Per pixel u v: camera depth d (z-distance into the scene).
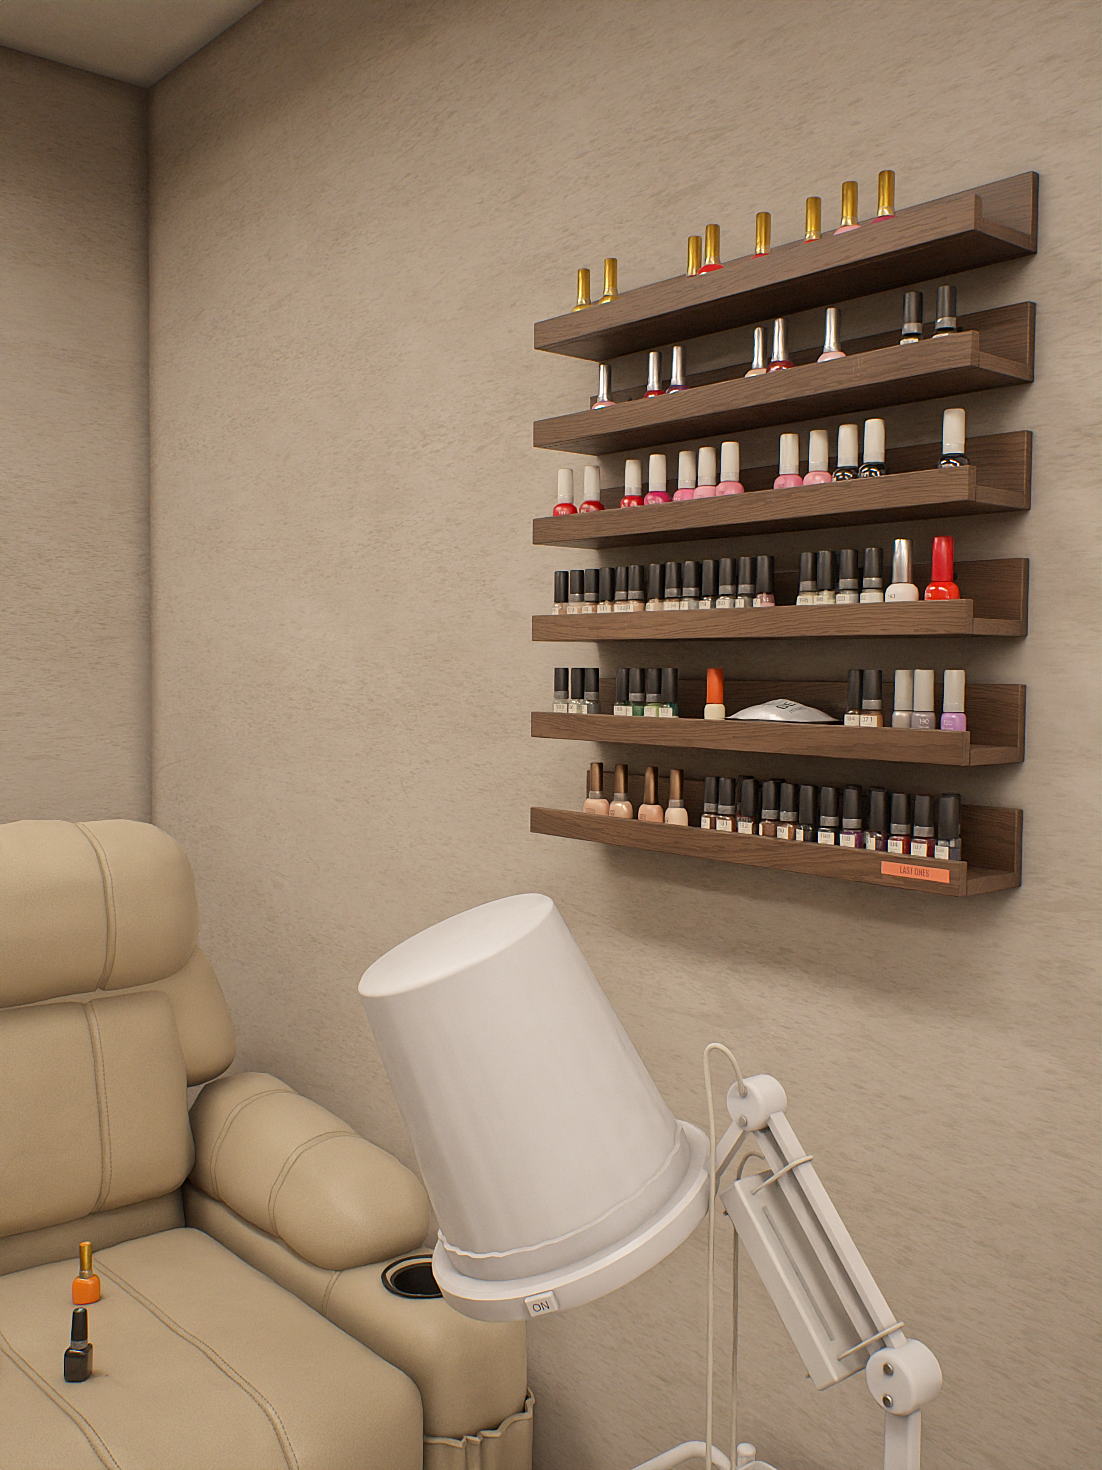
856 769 1.373
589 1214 0.983
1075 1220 1.204
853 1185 1.388
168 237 2.539
